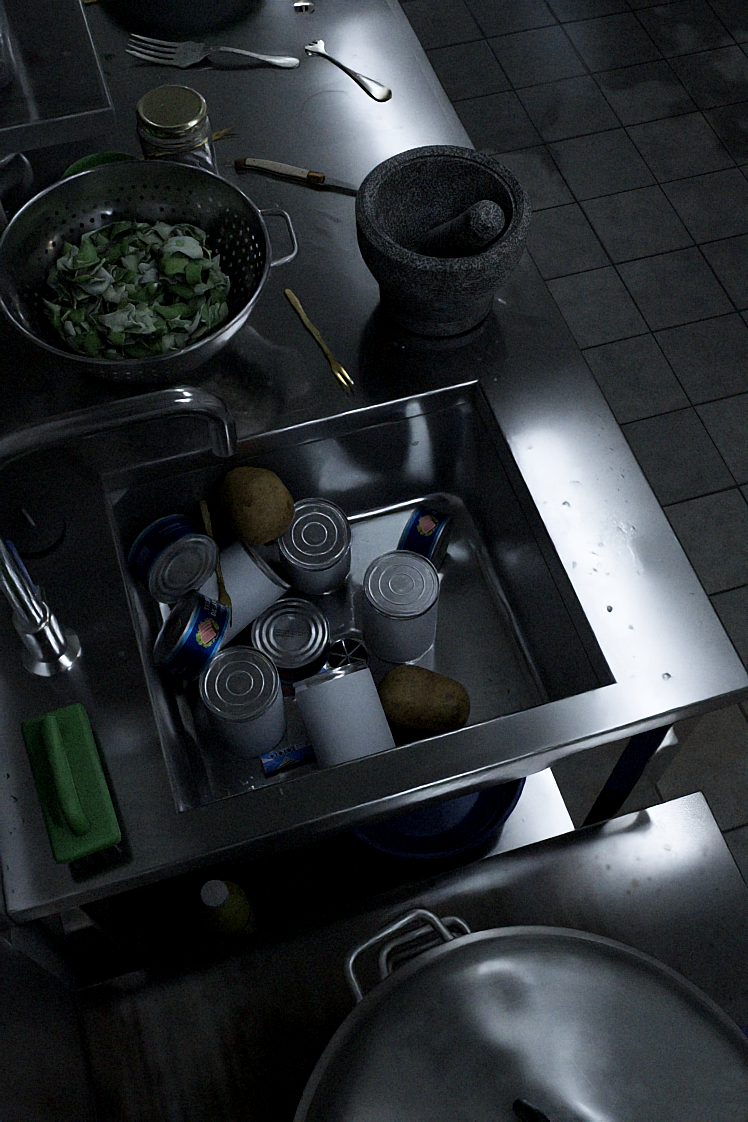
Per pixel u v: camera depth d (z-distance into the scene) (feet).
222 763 3.878
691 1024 2.504
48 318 3.784
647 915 3.768
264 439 3.831
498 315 4.085
